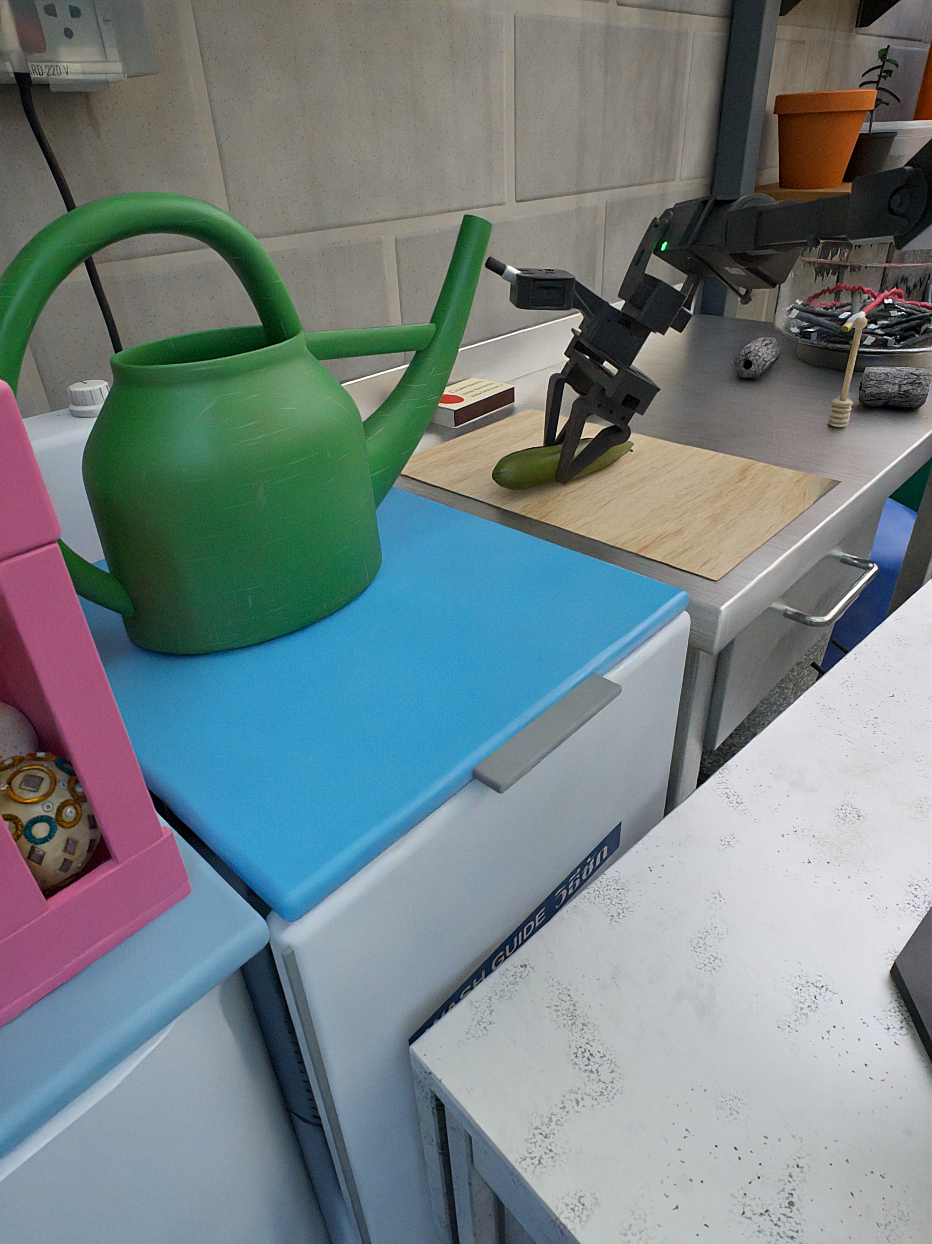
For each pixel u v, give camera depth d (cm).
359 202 78.8
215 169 67.2
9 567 20.8
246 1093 33.5
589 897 42.5
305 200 74.4
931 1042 34.3
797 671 117.0
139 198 35.6
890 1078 33.9
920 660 59.5
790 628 70.7
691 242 56.7
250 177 69.7
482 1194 38.9
